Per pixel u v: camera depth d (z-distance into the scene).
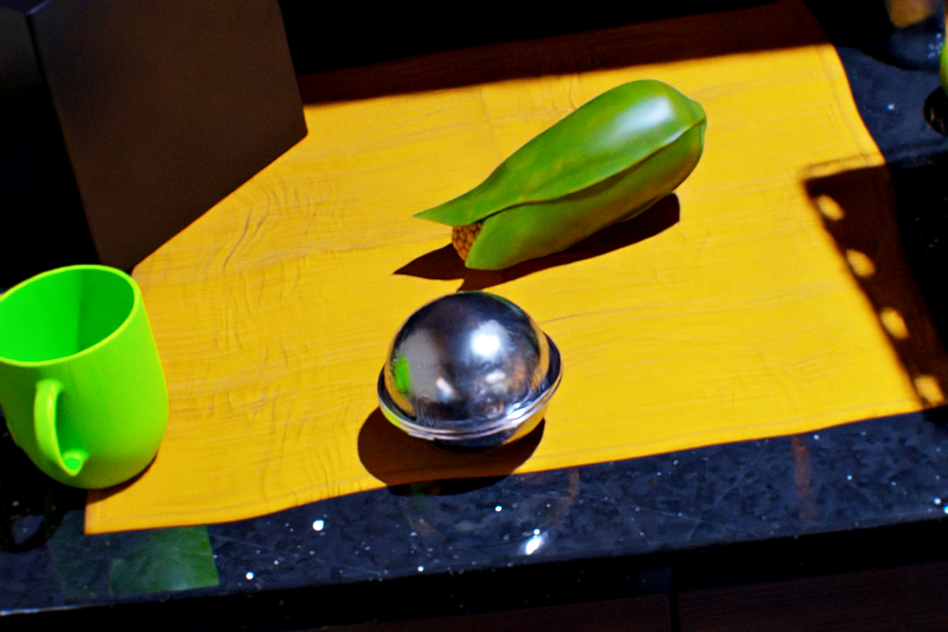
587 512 0.994
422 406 1.002
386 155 1.263
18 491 1.062
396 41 1.372
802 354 1.061
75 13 1.122
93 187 1.164
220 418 1.086
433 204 1.214
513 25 1.368
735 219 1.163
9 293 1.045
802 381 1.046
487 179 1.151
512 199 1.124
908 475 0.983
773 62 1.288
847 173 1.183
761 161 1.204
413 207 1.215
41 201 1.182
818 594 1.016
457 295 1.022
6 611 0.994
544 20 1.368
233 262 1.196
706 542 0.969
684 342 1.083
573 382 1.070
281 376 1.107
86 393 1.005
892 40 1.292
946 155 1.186
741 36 1.317
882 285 1.098
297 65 1.365
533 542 0.983
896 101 1.237
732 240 1.148
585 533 0.983
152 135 1.189
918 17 1.310
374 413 1.072
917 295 1.088
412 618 0.994
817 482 0.988
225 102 1.228
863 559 0.974
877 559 0.974
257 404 1.091
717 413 1.036
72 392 1.003
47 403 0.991
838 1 1.339
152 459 1.067
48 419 0.989
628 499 0.997
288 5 1.424
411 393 1.003
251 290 1.172
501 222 1.127
